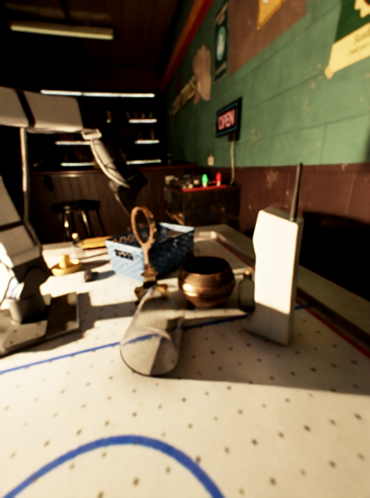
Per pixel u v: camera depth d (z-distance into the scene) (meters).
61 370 0.451
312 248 1.330
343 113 1.087
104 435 0.343
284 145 1.453
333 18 1.109
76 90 4.446
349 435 0.331
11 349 0.501
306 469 0.299
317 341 0.477
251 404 0.367
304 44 1.264
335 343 0.472
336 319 0.525
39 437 0.351
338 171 1.130
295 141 1.365
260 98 1.642
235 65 1.920
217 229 1.182
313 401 0.370
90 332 0.540
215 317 0.556
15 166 4.869
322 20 1.160
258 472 0.297
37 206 3.136
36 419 0.374
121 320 0.570
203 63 2.543
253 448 0.318
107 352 0.479
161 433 0.338
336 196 1.152
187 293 0.553
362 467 0.302
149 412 0.364
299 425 0.341
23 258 0.527
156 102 4.783
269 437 0.328
